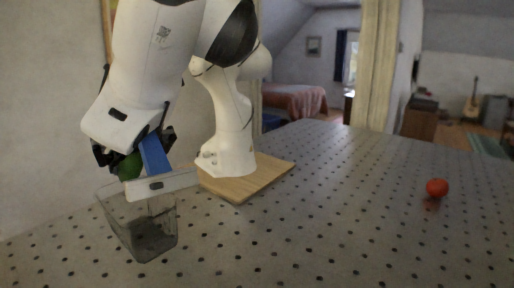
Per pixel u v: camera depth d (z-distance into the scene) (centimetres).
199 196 65.6
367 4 142.5
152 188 26.3
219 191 66.1
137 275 40.1
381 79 152.0
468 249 42.8
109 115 25.0
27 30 86.6
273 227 53.7
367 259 43.7
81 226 51.5
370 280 39.0
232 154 72.5
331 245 47.8
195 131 182.9
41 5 88.1
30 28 87.3
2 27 78.0
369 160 87.2
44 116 101.5
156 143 30.8
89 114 24.2
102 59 118.1
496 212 53.2
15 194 95.8
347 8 512.9
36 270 37.9
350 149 97.5
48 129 104.1
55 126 106.6
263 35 532.0
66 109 109.3
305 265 43.2
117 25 20.2
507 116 463.6
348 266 42.4
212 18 28.1
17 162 94.8
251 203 62.9
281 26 541.1
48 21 92.6
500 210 53.7
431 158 88.0
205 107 185.5
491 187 65.1
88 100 117.4
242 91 215.7
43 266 39.1
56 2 92.8
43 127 102.0
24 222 100.5
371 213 57.4
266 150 96.9
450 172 76.3
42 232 48.0
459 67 506.8
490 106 443.3
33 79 93.9
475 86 476.2
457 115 538.2
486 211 54.1
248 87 221.1
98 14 110.0
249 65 66.0
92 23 109.0
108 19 114.2
